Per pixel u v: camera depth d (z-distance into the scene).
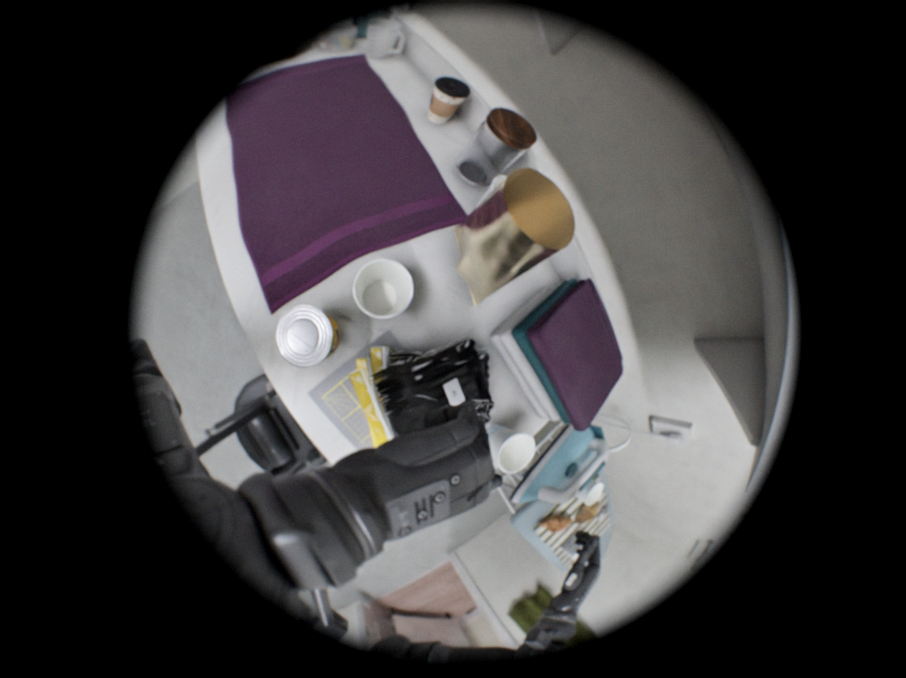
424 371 0.339
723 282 0.230
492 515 1.484
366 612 0.794
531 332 0.345
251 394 0.740
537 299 0.473
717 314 0.260
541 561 0.996
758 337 0.196
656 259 0.328
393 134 0.380
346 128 0.339
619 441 0.664
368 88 0.347
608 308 0.486
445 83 0.315
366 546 0.074
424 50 0.333
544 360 0.351
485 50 0.271
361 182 0.361
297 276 0.320
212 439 0.437
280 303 0.308
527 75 0.272
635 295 0.407
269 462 0.743
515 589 0.868
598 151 0.297
